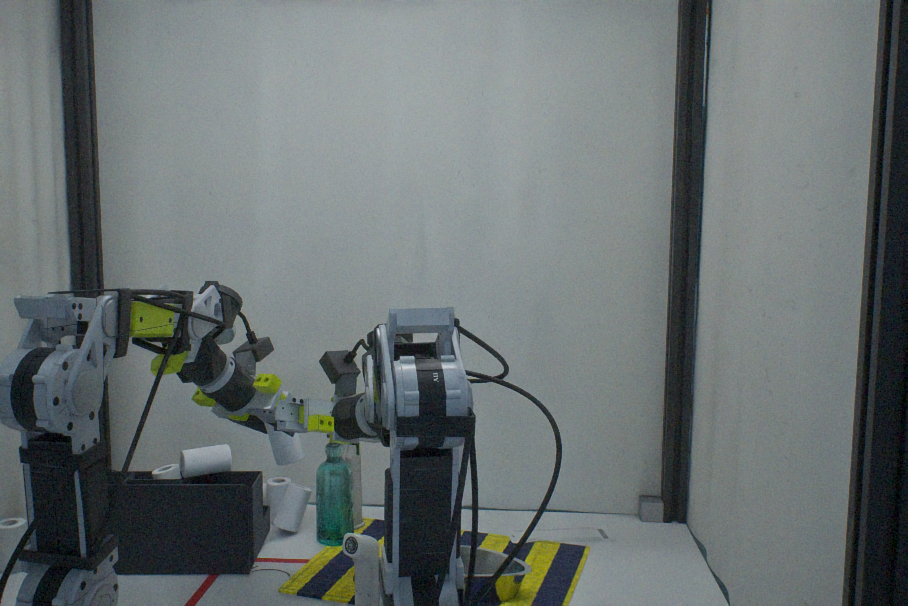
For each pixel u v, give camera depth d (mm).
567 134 1531
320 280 1596
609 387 1574
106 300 883
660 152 1518
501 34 1521
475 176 1553
